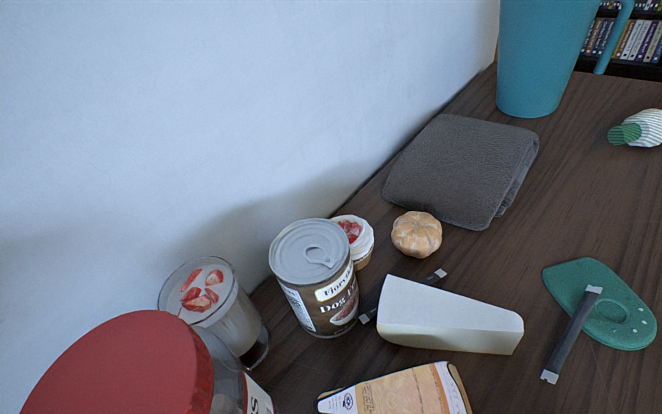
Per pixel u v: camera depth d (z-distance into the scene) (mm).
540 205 425
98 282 277
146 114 255
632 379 281
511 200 420
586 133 504
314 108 388
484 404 287
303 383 325
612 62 1724
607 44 491
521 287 354
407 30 466
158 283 322
